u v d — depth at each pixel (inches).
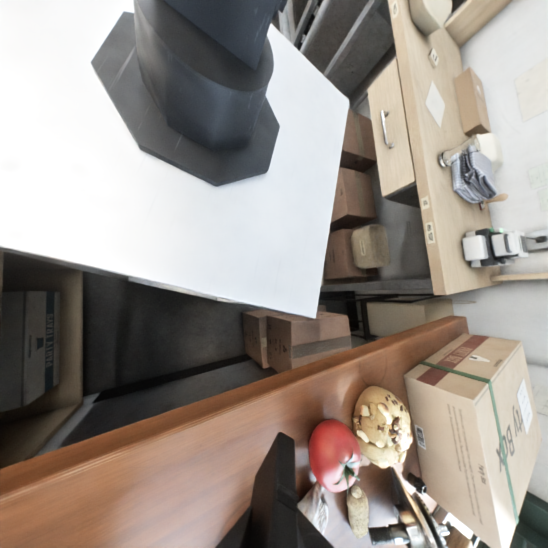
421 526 8.23
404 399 11.79
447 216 23.30
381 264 36.60
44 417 24.51
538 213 28.15
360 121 42.41
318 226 11.93
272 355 31.93
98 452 5.30
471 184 24.07
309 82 13.09
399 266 46.67
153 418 6.60
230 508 6.45
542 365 28.37
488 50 31.98
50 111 6.48
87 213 6.64
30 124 6.21
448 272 21.58
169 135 7.92
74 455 5.27
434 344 14.36
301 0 45.33
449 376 11.18
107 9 7.66
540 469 14.45
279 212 10.61
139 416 24.27
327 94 13.89
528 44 28.34
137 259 7.19
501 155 28.36
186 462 6.00
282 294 10.09
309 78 13.13
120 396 29.76
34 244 5.94
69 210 6.42
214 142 8.27
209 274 8.40
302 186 11.67
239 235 9.29
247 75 6.75
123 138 7.42
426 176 21.95
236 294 8.88
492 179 25.54
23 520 4.37
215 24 5.93
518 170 29.66
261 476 4.31
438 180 23.23
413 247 43.66
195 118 7.35
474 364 12.00
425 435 11.22
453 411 9.85
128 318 34.64
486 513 9.12
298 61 12.79
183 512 5.81
